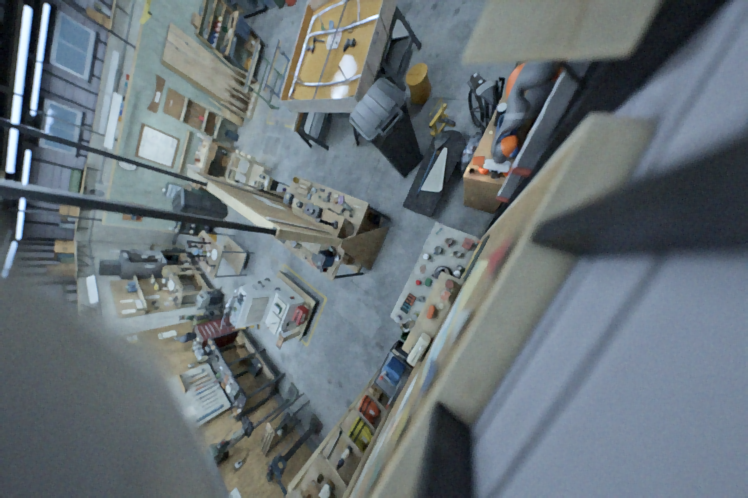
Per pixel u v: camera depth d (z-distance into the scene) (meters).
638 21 0.308
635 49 0.389
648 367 0.162
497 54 0.407
